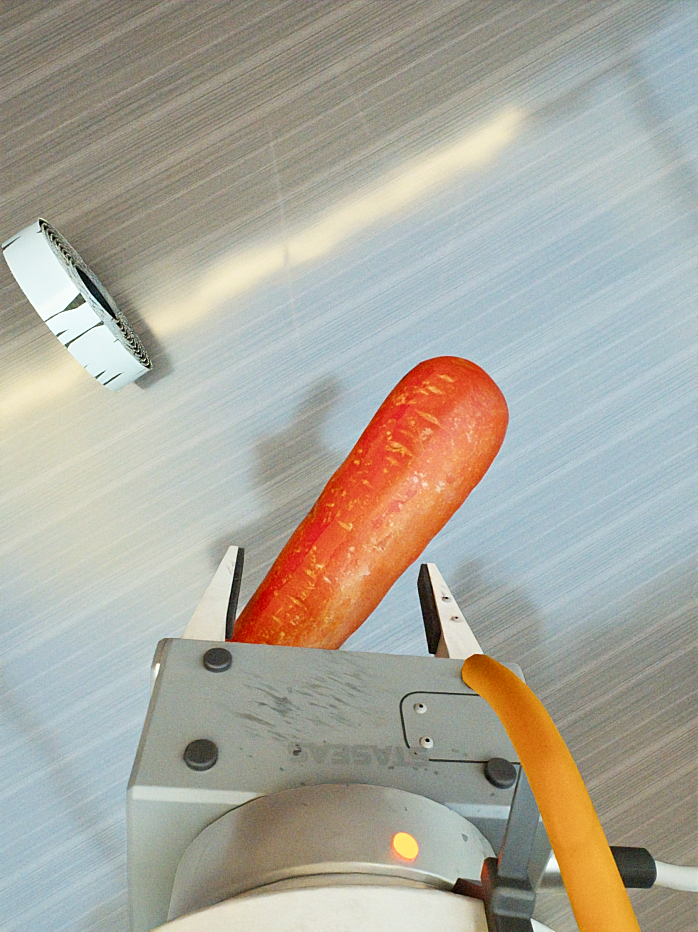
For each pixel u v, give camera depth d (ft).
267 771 0.443
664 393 1.845
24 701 1.763
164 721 0.465
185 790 0.426
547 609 1.870
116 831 1.816
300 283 1.731
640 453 1.854
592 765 1.924
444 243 1.755
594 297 1.803
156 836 0.438
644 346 1.828
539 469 1.832
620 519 1.866
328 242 1.729
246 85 1.677
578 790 0.186
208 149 1.682
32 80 1.632
